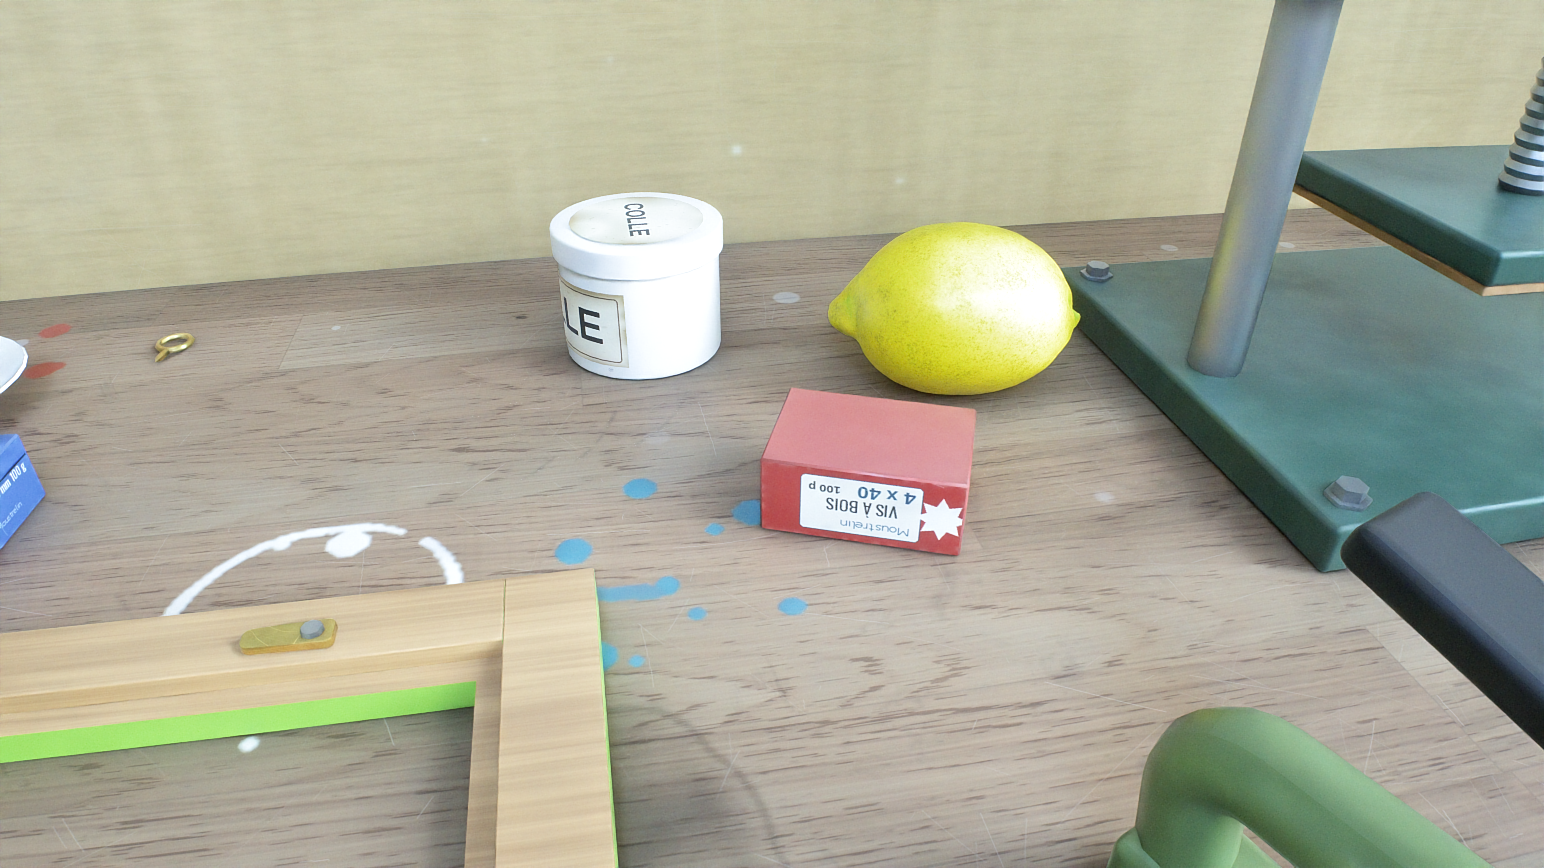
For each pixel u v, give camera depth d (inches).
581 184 21.48
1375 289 18.97
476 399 16.77
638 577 12.97
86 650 10.74
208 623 11.14
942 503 12.91
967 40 21.39
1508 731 10.74
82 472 14.87
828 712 11.06
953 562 13.25
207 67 18.79
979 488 14.68
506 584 11.78
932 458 13.21
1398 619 12.30
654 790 10.16
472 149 20.63
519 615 11.33
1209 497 14.50
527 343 18.49
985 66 21.77
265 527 13.78
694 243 16.34
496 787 9.66
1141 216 24.55
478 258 21.91
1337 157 16.78
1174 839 7.99
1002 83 22.05
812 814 9.93
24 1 17.54
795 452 13.31
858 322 16.26
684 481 14.79
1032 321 15.30
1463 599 5.46
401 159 20.45
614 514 14.10
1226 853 7.99
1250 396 15.44
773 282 20.86
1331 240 23.25
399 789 10.13
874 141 22.22
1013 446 15.63
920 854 9.55
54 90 18.43
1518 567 5.71
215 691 10.64
